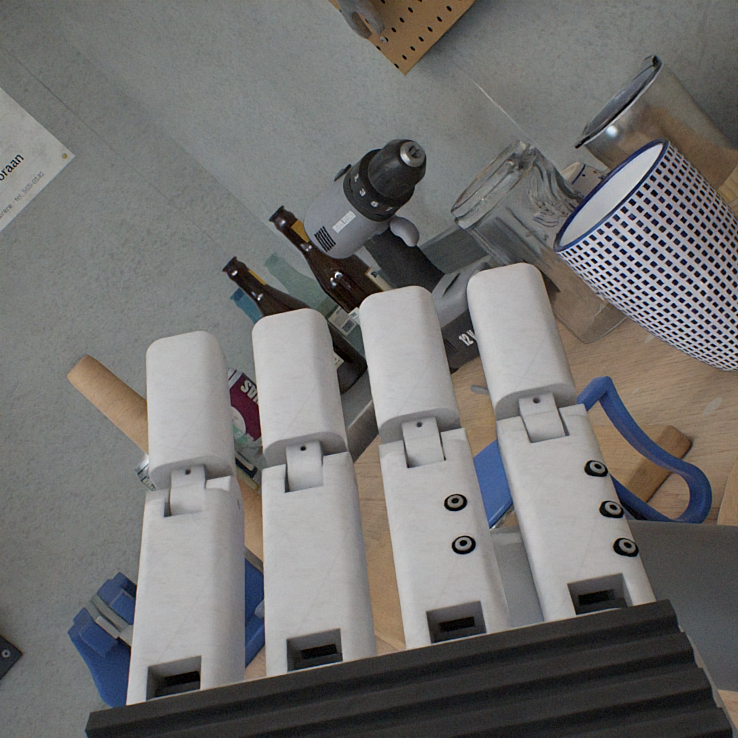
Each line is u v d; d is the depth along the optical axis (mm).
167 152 1963
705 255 629
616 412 545
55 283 1894
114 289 1919
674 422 689
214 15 1489
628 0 955
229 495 198
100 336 1907
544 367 202
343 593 174
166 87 1799
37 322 1880
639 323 668
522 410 200
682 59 967
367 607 177
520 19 1071
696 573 211
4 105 1893
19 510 1848
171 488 203
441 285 1192
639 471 637
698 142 886
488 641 144
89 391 929
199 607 177
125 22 1703
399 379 205
